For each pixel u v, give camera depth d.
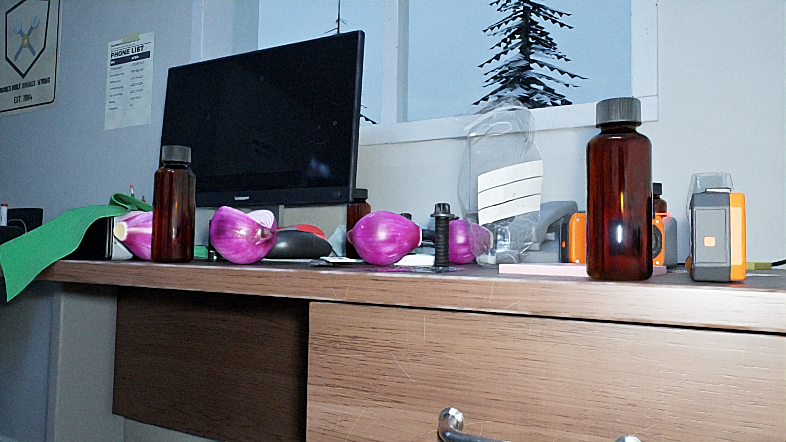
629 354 0.381
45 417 1.848
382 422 0.468
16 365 1.944
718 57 0.979
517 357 0.417
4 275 0.689
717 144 0.972
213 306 1.279
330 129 1.088
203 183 1.234
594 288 0.375
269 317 1.199
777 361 0.341
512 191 0.642
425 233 1.016
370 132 1.300
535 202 0.661
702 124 0.985
